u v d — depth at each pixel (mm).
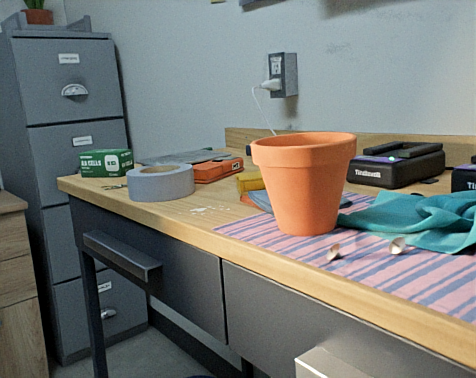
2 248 1787
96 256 1094
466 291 435
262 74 1353
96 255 1093
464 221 567
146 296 2342
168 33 1723
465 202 601
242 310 641
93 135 2000
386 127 1056
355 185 865
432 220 563
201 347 1960
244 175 884
